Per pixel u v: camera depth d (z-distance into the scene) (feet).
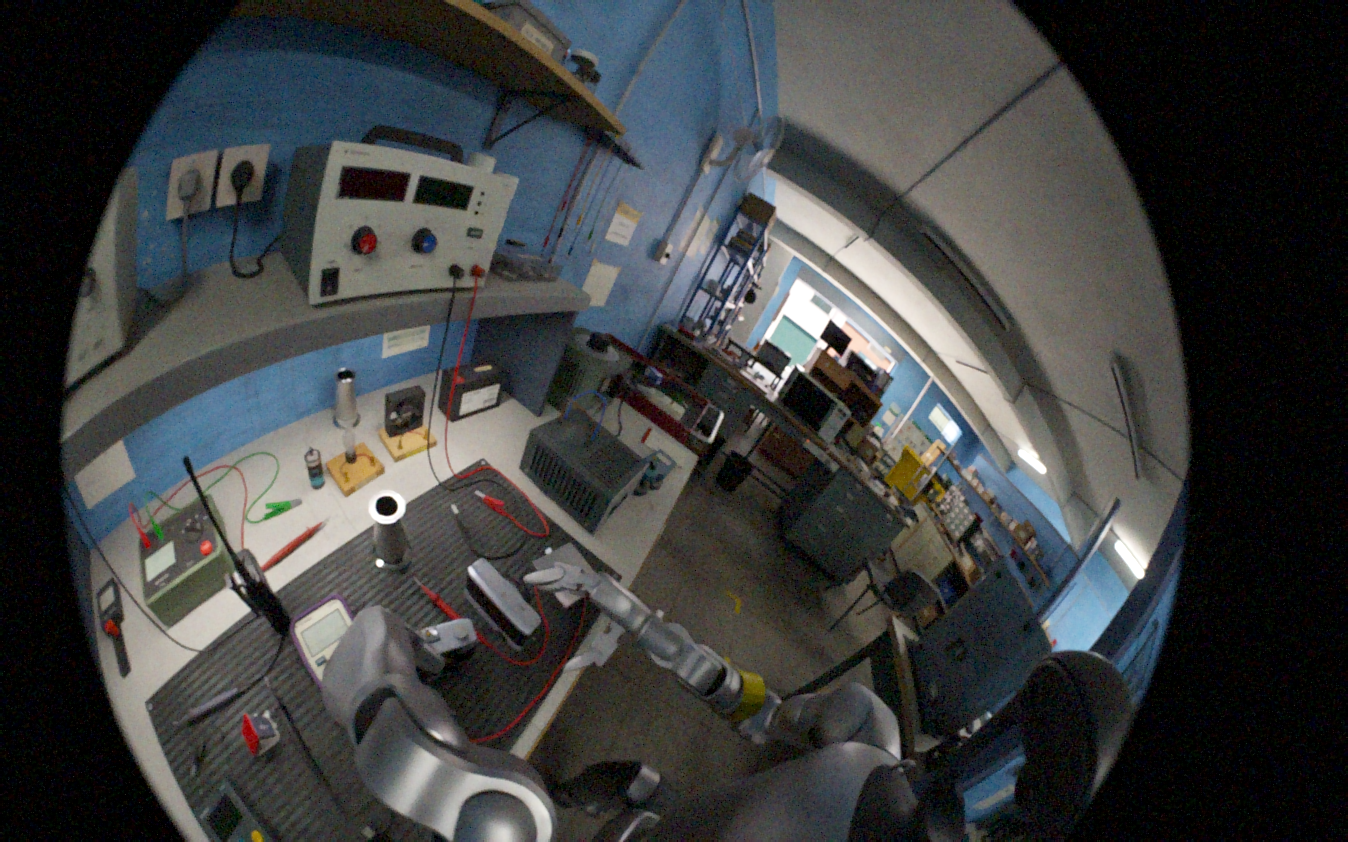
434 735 0.320
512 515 1.859
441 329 2.313
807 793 0.478
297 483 1.183
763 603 6.285
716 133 3.860
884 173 4.577
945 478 11.612
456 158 0.935
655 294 6.341
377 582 1.154
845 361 10.537
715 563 6.606
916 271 6.481
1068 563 2.942
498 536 1.705
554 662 1.333
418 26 0.469
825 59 2.525
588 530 2.009
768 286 17.482
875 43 1.452
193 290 0.338
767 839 0.412
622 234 3.838
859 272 12.509
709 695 1.136
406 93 0.847
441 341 2.388
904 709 2.012
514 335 2.528
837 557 7.688
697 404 4.799
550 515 2.013
